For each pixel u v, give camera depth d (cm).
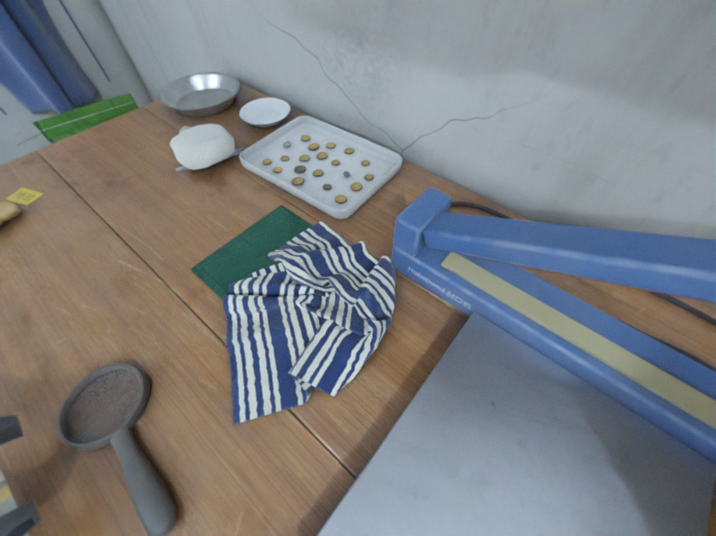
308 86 65.2
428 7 41.2
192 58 88.5
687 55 29.5
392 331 38.3
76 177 56.2
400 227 36.2
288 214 50.2
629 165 37.9
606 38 32.3
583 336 31.8
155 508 26.9
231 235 47.8
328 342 36.3
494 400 31.0
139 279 43.1
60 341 37.9
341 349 35.2
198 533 27.3
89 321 39.4
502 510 26.0
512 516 25.8
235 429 32.1
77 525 27.7
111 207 51.6
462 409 30.6
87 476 29.8
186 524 27.7
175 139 54.8
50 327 39.0
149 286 42.4
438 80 46.5
